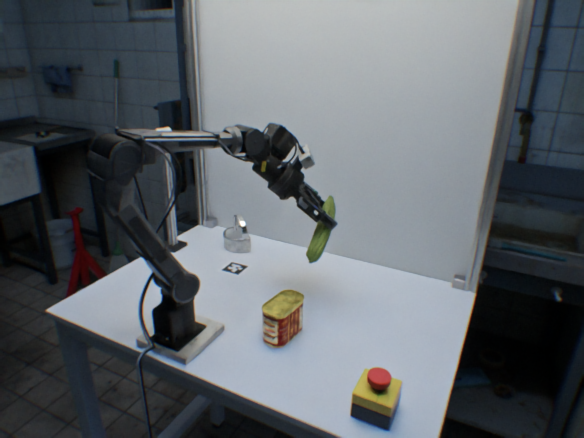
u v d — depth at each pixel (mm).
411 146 1105
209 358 888
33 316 2489
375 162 1162
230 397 832
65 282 2833
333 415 760
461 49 979
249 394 801
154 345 871
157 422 1833
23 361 2151
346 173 1211
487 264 1325
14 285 2785
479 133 1021
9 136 2657
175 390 1999
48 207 3285
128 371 2106
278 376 845
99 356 2196
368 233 1242
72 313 1018
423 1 981
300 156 938
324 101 1170
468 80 994
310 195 972
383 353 911
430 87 1037
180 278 846
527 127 1495
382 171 1162
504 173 1844
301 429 772
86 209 3210
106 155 693
